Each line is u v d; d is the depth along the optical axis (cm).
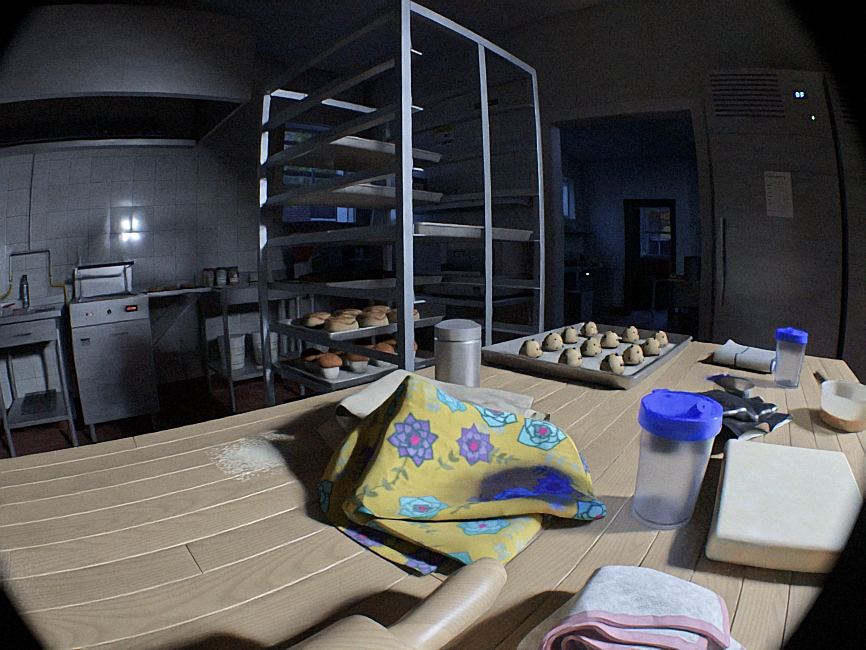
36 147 217.6
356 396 49.0
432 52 380.0
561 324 338.4
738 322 163.0
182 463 41.0
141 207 304.2
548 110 308.8
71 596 17.8
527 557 27.7
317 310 439.6
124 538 26.3
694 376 67.9
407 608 23.3
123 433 258.1
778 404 48.4
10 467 30.9
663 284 945.8
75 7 141.5
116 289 285.7
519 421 42.2
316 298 437.6
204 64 211.7
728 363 71.4
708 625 14.0
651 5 226.6
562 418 54.6
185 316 342.9
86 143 250.3
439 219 404.0
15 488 27.5
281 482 39.2
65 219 255.8
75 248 265.6
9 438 177.4
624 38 250.1
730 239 162.3
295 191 117.2
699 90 218.6
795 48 153.1
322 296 442.4
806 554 16.7
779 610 14.9
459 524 30.8
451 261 348.1
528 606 22.6
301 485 38.9
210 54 213.0
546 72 303.7
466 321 66.9
